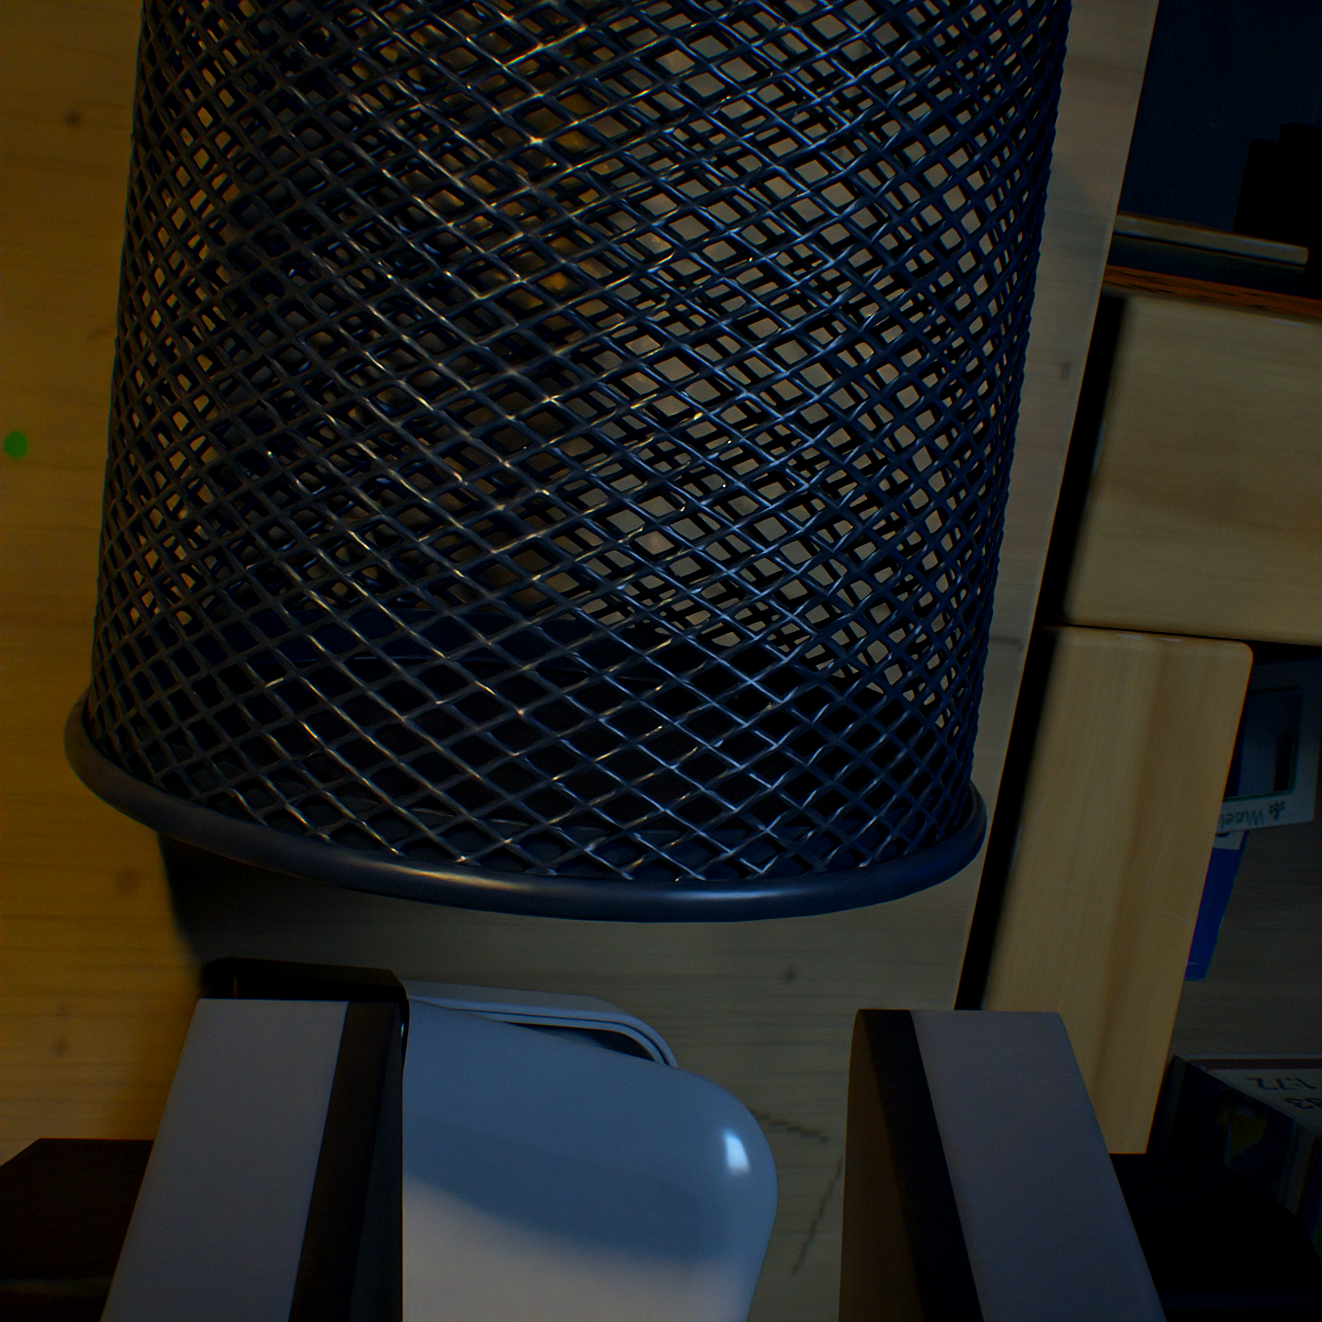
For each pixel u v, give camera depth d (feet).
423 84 1.165
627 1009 1.304
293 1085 0.344
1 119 1.092
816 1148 1.369
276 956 1.219
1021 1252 0.310
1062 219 1.319
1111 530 1.871
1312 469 1.936
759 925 1.327
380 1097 0.341
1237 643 1.947
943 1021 0.365
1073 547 1.870
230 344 1.152
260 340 1.157
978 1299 0.301
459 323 1.195
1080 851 1.916
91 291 1.122
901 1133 0.336
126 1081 1.200
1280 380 1.907
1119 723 1.908
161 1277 0.301
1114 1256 0.310
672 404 1.248
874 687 1.327
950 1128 0.337
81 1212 0.344
